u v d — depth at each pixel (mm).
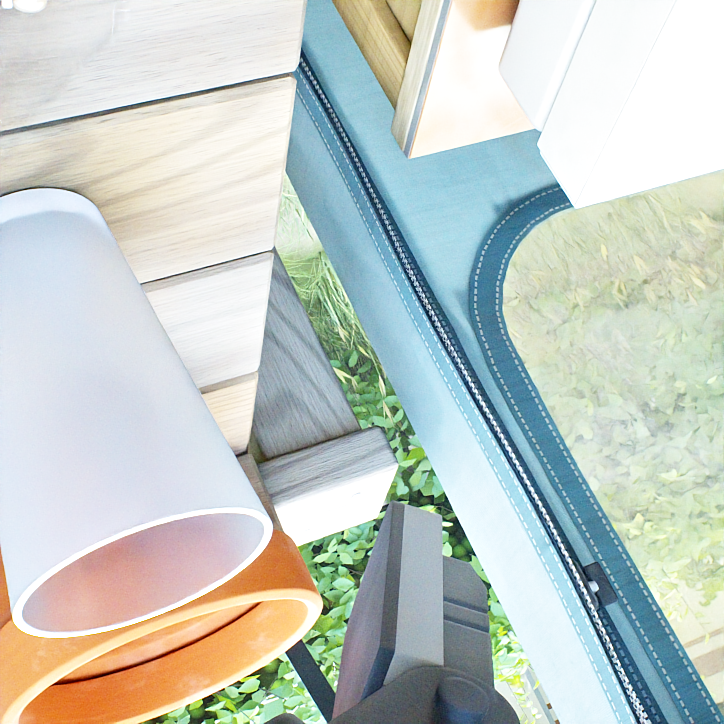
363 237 746
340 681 134
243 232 485
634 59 546
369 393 3260
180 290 503
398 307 719
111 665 567
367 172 869
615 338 4113
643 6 529
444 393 689
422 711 98
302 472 691
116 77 376
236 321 547
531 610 659
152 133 407
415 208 862
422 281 822
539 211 880
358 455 703
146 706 564
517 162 907
